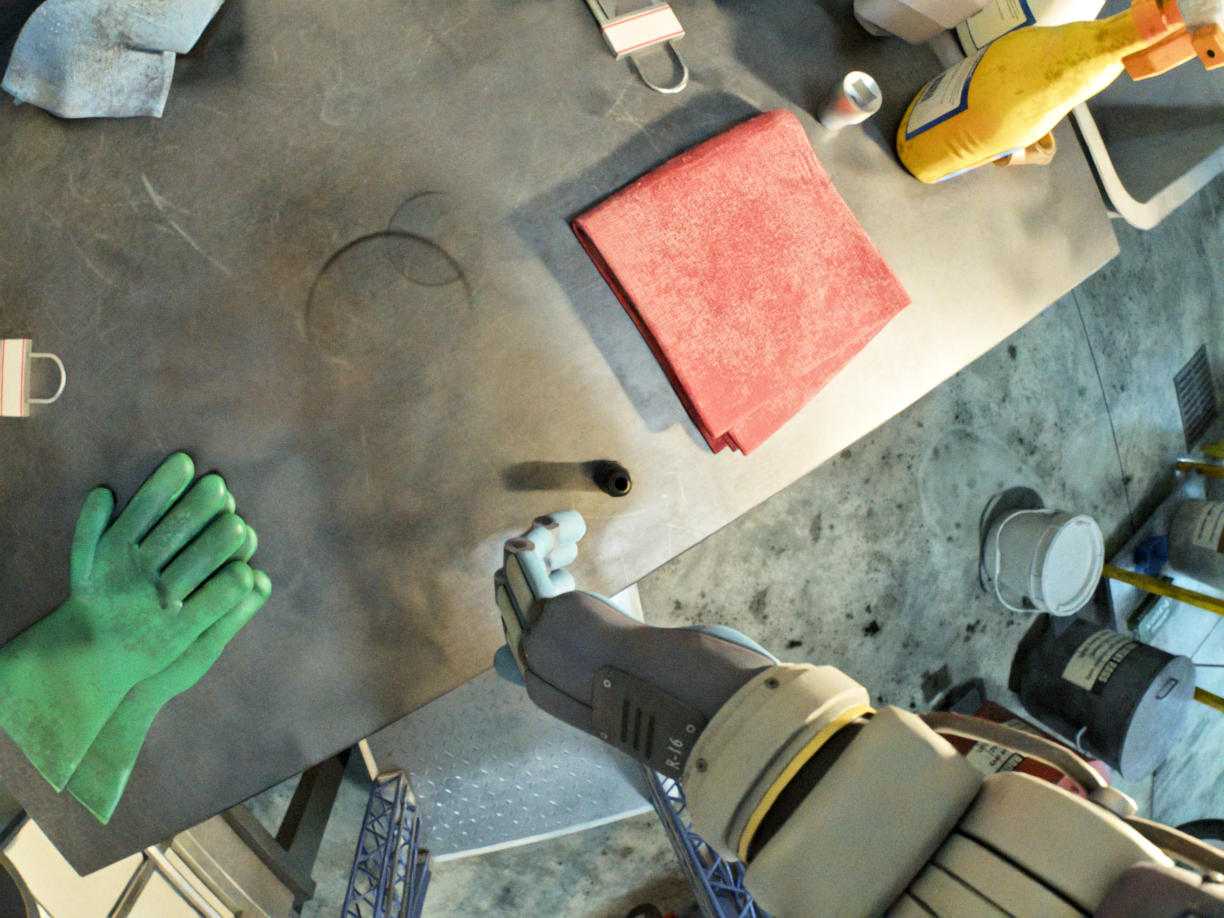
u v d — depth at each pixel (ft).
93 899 1.530
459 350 1.207
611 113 1.204
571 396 1.258
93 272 1.037
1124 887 0.267
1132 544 5.068
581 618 0.667
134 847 1.173
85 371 1.058
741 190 1.204
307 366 1.155
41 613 1.082
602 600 0.689
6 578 1.054
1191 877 0.225
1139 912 0.234
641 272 1.180
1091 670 4.347
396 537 1.225
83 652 1.066
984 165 1.380
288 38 1.057
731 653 0.604
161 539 1.092
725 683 0.583
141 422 1.097
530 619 0.704
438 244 1.175
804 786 0.480
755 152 1.178
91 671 1.076
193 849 2.200
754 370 1.248
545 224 1.209
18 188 0.963
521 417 1.245
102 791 1.135
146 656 1.104
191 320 1.097
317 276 1.138
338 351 1.163
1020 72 0.921
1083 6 0.953
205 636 1.148
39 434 1.047
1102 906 0.277
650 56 1.202
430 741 3.692
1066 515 4.334
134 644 1.094
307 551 1.194
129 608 1.083
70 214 1.006
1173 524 5.162
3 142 0.932
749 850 0.529
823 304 1.265
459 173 1.165
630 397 1.280
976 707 4.661
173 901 1.919
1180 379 5.425
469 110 1.152
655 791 3.248
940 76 1.226
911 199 1.350
